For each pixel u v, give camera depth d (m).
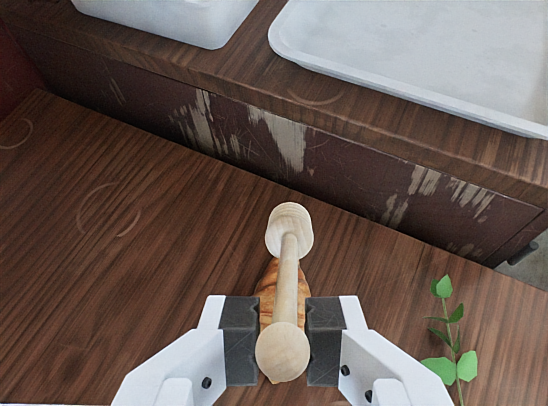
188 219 0.465
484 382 0.361
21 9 0.477
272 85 0.387
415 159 0.362
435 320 0.392
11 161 0.524
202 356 0.088
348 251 0.434
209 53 0.416
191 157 0.509
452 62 0.384
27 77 0.586
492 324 0.386
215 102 0.439
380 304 0.403
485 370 0.366
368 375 0.086
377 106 0.366
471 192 0.363
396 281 0.414
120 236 0.458
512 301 0.396
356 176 0.430
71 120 0.554
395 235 0.440
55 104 0.572
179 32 0.410
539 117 0.345
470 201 0.374
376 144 0.370
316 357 0.096
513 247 0.409
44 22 0.467
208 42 0.404
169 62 0.417
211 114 0.464
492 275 0.411
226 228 0.456
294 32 0.402
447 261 0.421
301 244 0.163
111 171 0.506
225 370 0.098
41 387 0.381
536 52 0.385
